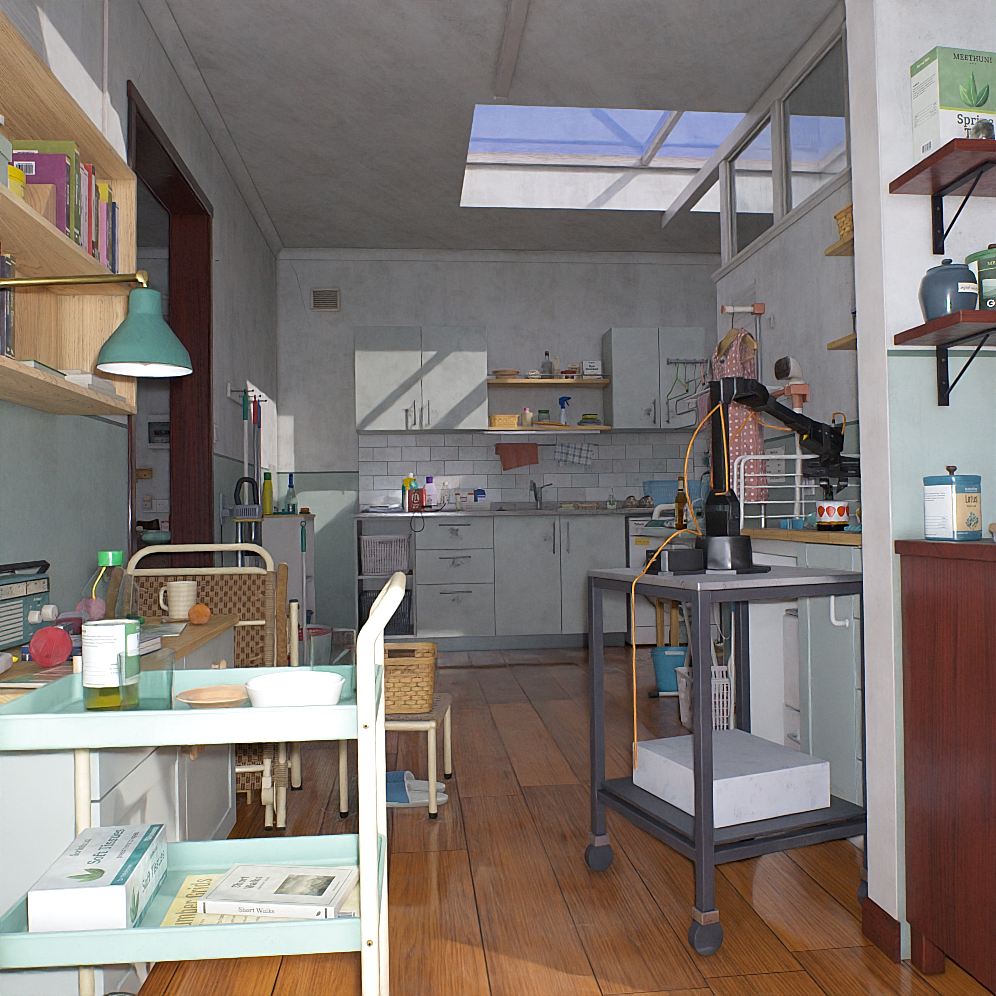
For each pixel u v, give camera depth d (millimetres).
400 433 5939
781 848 1741
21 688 1323
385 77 3613
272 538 4951
